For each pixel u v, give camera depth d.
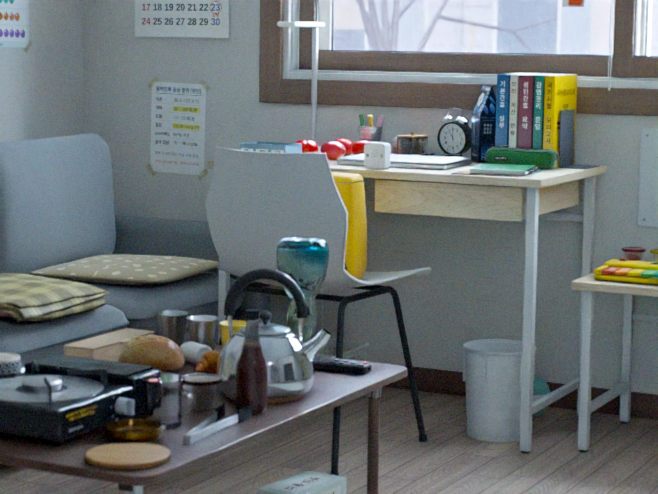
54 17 5.272
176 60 5.257
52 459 2.867
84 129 5.455
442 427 4.517
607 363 4.689
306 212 3.957
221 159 4.064
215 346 3.930
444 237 4.885
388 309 4.998
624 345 4.563
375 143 4.358
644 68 4.562
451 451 4.256
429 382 4.959
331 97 4.990
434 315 4.928
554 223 4.718
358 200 4.144
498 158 4.449
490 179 4.173
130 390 3.126
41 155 4.727
